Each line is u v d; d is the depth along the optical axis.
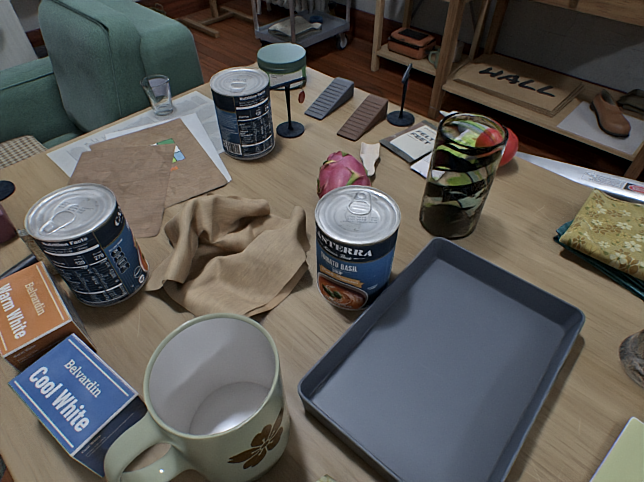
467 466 0.365
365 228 0.416
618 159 1.907
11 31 1.388
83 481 0.363
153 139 0.717
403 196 0.616
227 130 0.646
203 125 0.750
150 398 0.293
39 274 0.440
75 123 1.231
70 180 0.644
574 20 1.973
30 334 0.391
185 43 1.041
